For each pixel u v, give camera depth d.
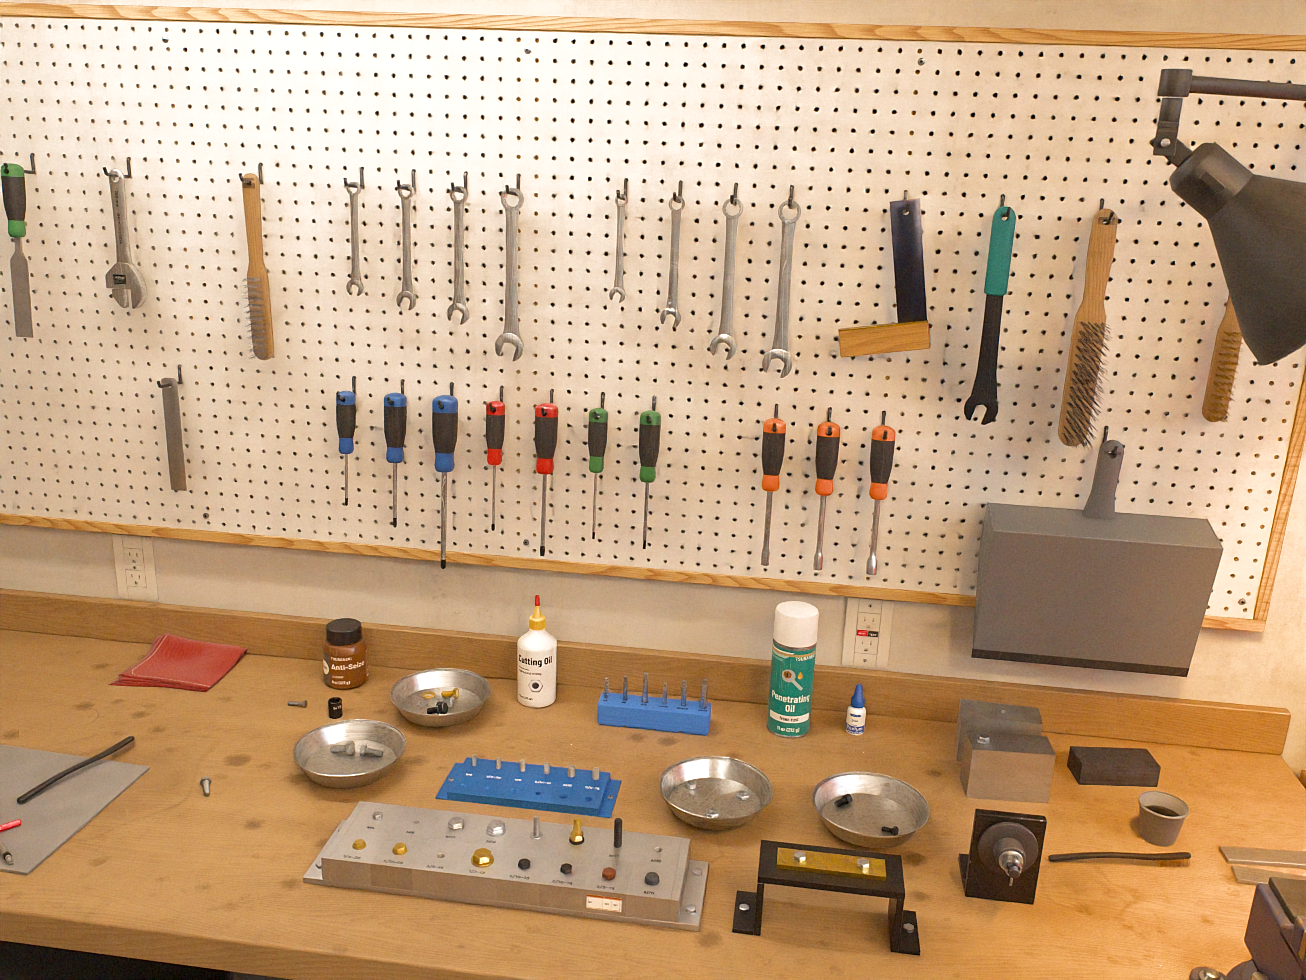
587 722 1.755
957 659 1.781
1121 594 1.610
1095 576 1.603
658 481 1.737
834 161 1.567
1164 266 1.547
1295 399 1.574
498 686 1.855
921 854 1.466
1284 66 1.458
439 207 1.661
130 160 1.731
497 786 1.558
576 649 1.844
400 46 1.603
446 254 1.680
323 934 1.286
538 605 1.765
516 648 1.859
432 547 1.822
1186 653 1.640
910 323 1.575
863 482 1.693
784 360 1.609
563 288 1.671
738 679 1.820
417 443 1.774
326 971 1.267
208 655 1.900
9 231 1.694
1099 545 1.579
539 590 1.846
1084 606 1.628
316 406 1.779
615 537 1.774
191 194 1.708
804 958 1.276
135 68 1.665
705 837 1.484
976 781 1.584
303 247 1.707
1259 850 1.489
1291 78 1.461
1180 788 1.635
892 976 1.254
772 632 1.811
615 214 1.629
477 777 1.578
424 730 1.716
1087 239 1.551
